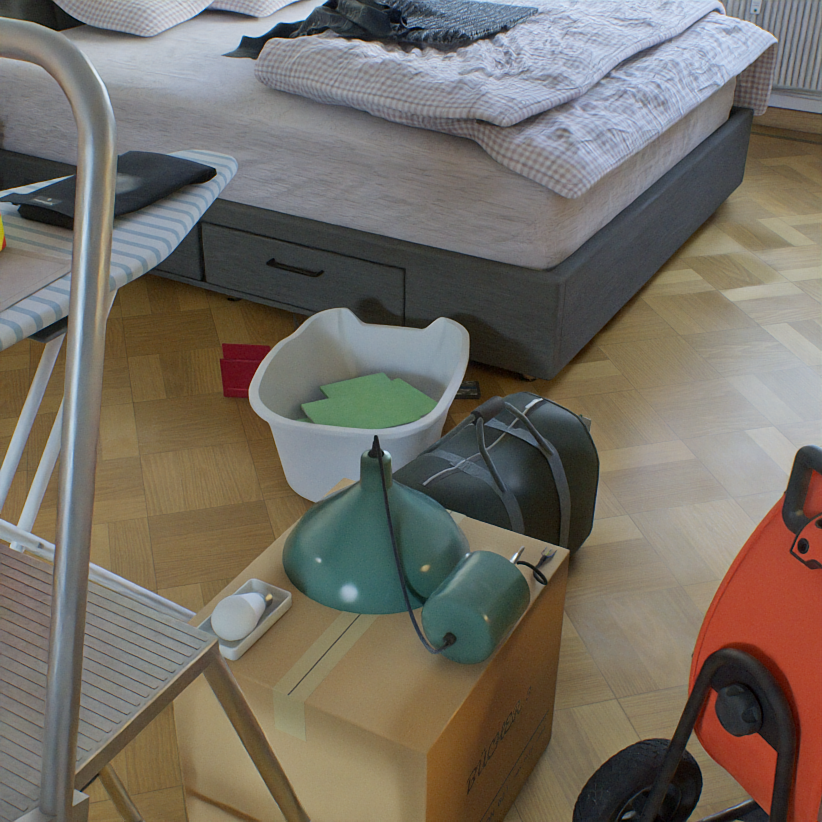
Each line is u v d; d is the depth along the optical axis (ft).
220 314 10.887
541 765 6.170
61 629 2.570
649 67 10.704
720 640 4.660
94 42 11.978
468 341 8.918
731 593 4.620
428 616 4.874
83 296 2.349
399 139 9.369
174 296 11.223
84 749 2.894
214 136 10.264
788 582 4.422
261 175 10.179
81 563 2.537
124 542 7.827
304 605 5.280
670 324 10.785
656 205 10.727
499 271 9.193
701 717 4.926
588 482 7.333
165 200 5.163
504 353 9.520
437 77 9.262
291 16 13.157
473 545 5.680
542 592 5.406
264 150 10.046
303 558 5.389
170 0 12.386
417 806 4.701
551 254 9.237
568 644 6.990
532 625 5.399
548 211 8.952
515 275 9.134
